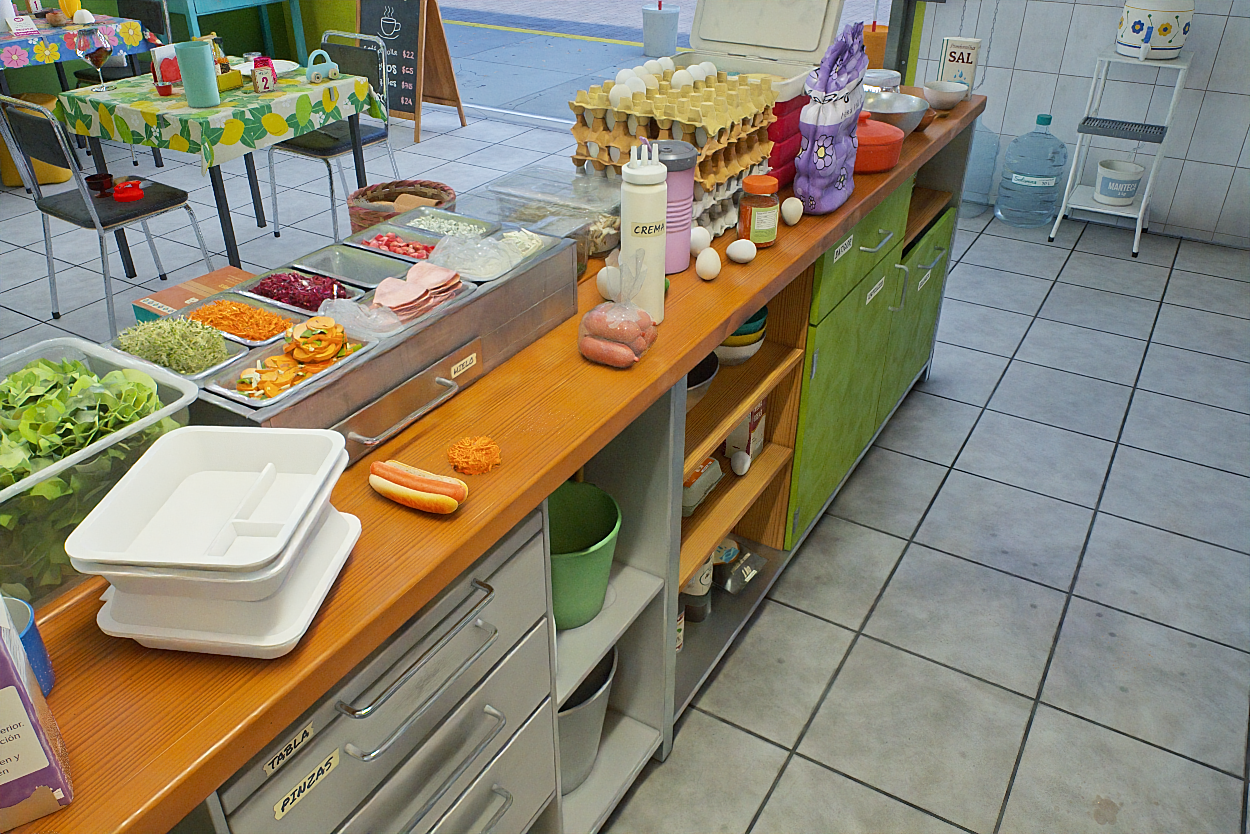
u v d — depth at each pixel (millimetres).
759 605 2378
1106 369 3405
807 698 2126
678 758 1989
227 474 1019
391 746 1103
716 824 1859
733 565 2282
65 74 5610
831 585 2440
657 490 1617
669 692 1884
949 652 2245
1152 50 3959
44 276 4073
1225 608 2373
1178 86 3931
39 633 877
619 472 1644
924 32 4680
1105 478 2841
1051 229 4571
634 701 1903
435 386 1294
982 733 2046
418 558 1052
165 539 930
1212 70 4158
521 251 1475
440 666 1147
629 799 1906
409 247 1504
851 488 2795
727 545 2332
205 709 873
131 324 3689
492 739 1229
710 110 1733
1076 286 4012
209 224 4599
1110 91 4388
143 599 898
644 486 1628
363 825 1098
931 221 3045
